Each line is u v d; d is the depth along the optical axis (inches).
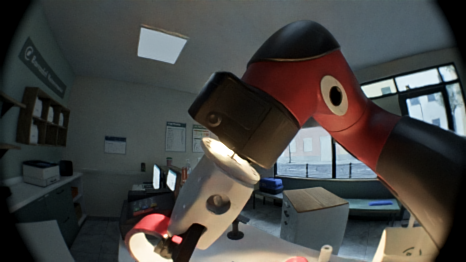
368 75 61.76
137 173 80.30
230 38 56.24
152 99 95.74
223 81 4.18
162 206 24.48
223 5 37.81
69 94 51.71
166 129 100.06
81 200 48.83
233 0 35.66
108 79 73.61
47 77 24.13
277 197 94.93
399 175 2.39
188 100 115.11
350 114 4.94
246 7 38.79
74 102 55.23
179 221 3.92
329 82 4.09
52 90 31.08
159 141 95.78
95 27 30.49
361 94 4.67
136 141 84.83
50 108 28.83
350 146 5.60
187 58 69.50
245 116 4.28
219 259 16.73
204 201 3.98
